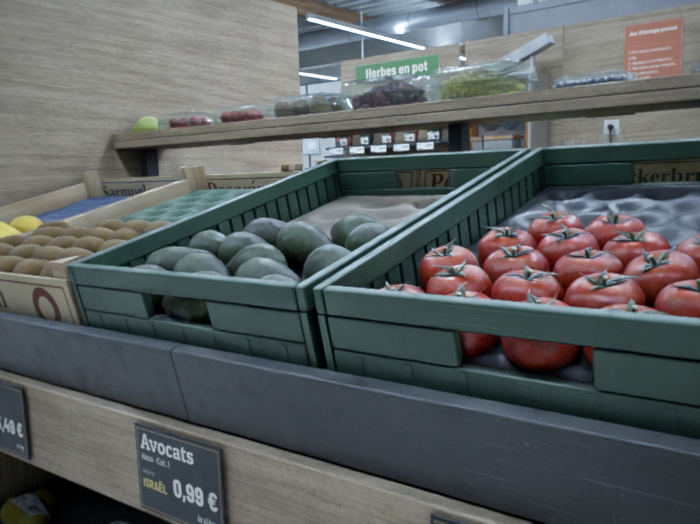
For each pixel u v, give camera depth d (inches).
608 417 19.37
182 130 66.21
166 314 32.61
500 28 458.24
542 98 44.80
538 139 157.98
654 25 146.93
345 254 30.16
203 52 82.95
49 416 37.02
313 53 554.41
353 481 24.66
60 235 44.54
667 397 18.14
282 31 94.36
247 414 28.09
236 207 42.74
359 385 23.78
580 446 19.28
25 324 36.94
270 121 59.27
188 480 30.04
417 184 62.82
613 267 24.16
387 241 28.31
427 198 45.91
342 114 54.58
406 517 23.40
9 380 39.19
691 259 22.99
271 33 92.57
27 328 36.98
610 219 28.48
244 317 27.24
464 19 404.67
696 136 145.11
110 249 35.55
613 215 28.65
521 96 45.62
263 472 27.43
